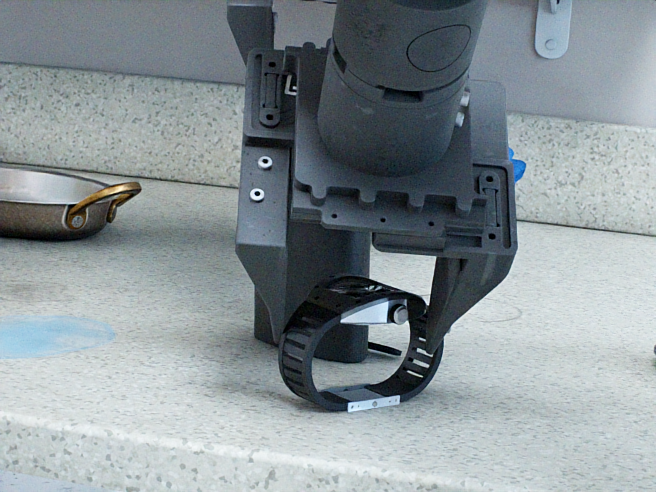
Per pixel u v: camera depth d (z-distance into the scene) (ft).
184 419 2.486
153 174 4.494
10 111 4.548
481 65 4.347
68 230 3.612
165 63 4.520
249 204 2.422
